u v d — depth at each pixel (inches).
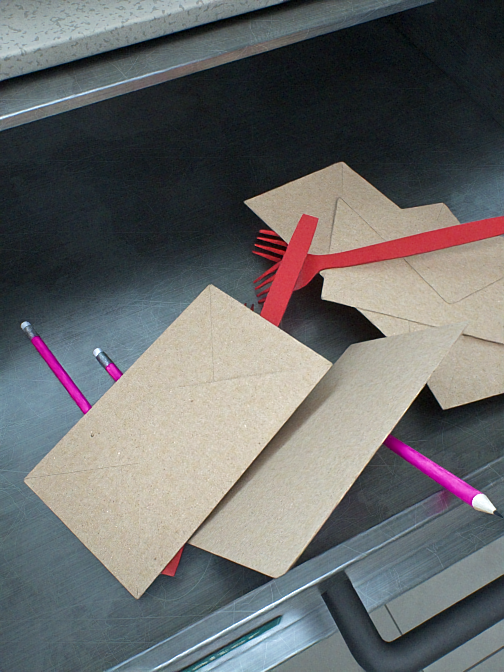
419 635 10.79
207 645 9.26
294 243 16.70
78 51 15.62
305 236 16.72
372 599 14.00
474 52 21.96
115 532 13.97
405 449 11.92
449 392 15.29
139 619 13.39
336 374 16.04
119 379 15.93
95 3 16.06
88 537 14.02
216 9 16.49
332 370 16.46
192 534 13.66
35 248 19.00
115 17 15.71
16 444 15.54
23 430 15.75
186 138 21.75
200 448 14.53
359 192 19.47
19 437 15.65
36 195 20.21
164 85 23.34
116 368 16.44
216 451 14.44
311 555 14.13
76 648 13.08
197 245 19.10
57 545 14.22
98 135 21.80
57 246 19.05
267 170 20.90
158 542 13.64
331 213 18.67
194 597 13.63
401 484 15.04
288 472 13.25
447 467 15.28
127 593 13.67
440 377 15.51
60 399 16.23
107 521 14.13
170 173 20.80
